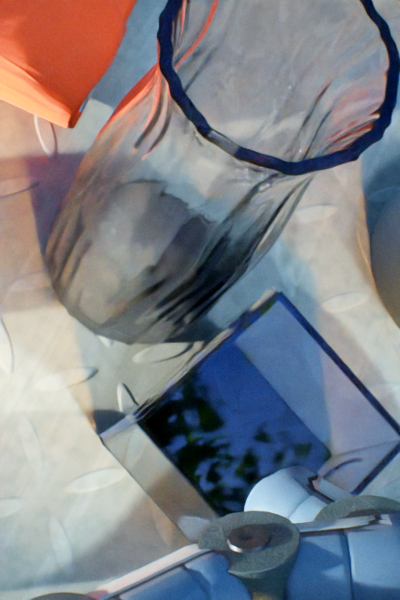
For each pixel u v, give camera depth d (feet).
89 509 1.371
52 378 1.401
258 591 0.402
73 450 1.384
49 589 1.332
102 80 1.525
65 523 1.358
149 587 0.393
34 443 1.374
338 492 0.498
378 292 1.550
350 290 1.542
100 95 1.518
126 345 1.437
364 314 1.539
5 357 1.392
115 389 1.419
